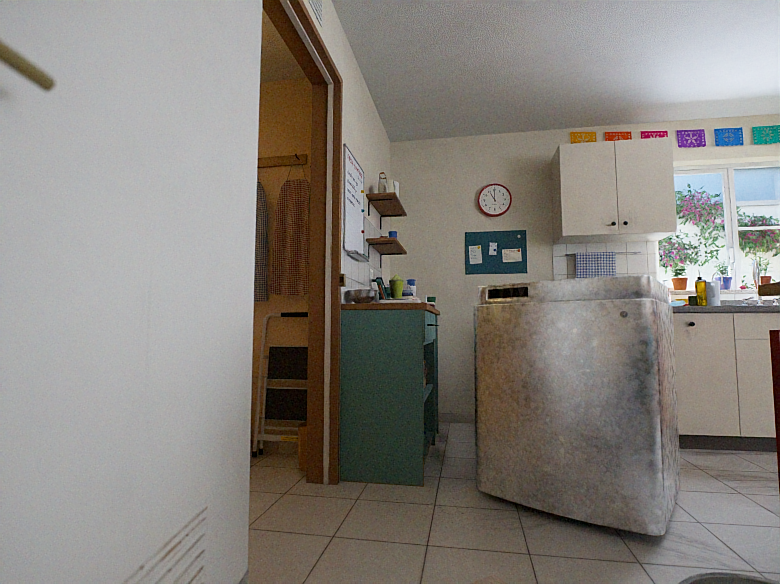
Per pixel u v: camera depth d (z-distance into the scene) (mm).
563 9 2161
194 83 834
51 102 487
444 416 3457
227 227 997
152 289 692
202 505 863
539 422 1713
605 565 1356
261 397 2640
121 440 612
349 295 2245
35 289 467
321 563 1375
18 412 444
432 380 2806
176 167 767
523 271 3437
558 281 1730
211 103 910
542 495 1687
